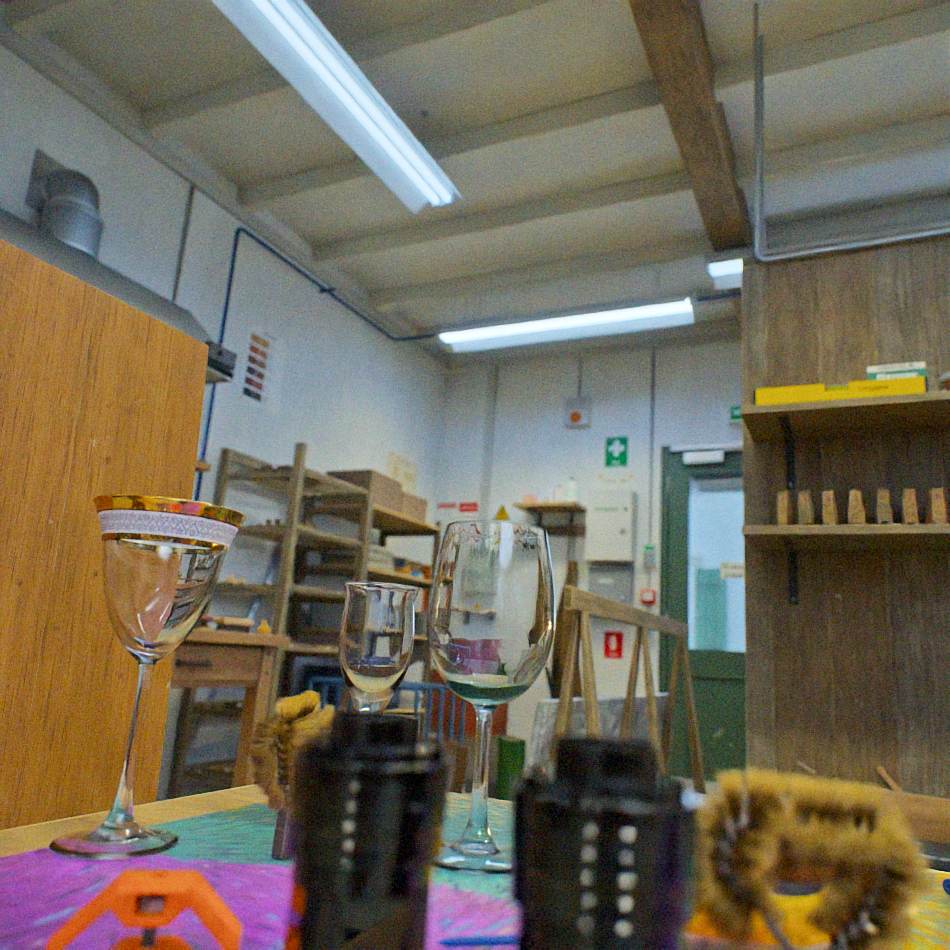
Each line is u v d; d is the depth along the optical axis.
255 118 3.329
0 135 2.785
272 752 0.467
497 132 3.227
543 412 5.304
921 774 1.922
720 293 4.490
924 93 2.950
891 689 1.989
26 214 2.856
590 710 1.755
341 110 2.816
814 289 2.310
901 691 1.979
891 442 2.124
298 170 3.667
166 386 0.914
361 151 2.984
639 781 0.198
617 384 5.119
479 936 0.368
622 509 4.767
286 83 2.975
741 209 3.486
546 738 1.745
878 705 1.993
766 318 2.353
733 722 4.377
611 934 0.179
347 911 0.216
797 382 2.267
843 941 0.271
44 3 2.717
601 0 2.499
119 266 3.202
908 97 2.974
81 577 0.791
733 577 4.562
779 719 2.081
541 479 5.192
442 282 4.636
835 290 2.284
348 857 0.216
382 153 3.047
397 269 4.545
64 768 0.757
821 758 2.019
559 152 3.408
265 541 3.914
